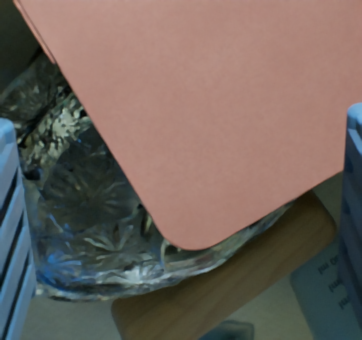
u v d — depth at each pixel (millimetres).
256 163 216
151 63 204
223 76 208
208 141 212
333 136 217
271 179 218
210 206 217
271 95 211
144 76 205
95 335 402
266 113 212
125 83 204
